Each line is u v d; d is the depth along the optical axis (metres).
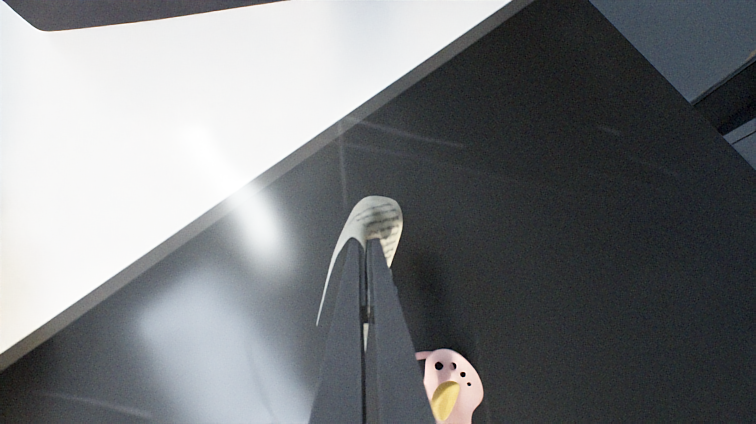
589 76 0.331
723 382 0.285
